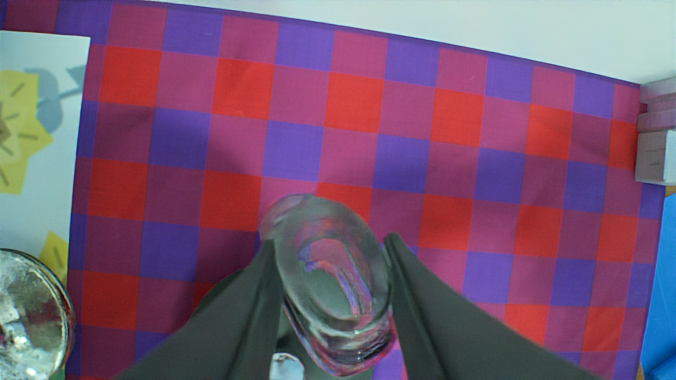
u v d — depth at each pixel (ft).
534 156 0.850
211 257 0.771
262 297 0.332
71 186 0.729
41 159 0.719
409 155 0.814
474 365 0.227
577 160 0.865
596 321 0.888
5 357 0.676
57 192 0.726
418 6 0.661
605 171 0.876
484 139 0.834
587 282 0.880
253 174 0.776
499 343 0.245
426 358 0.253
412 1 0.645
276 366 0.670
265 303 0.341
